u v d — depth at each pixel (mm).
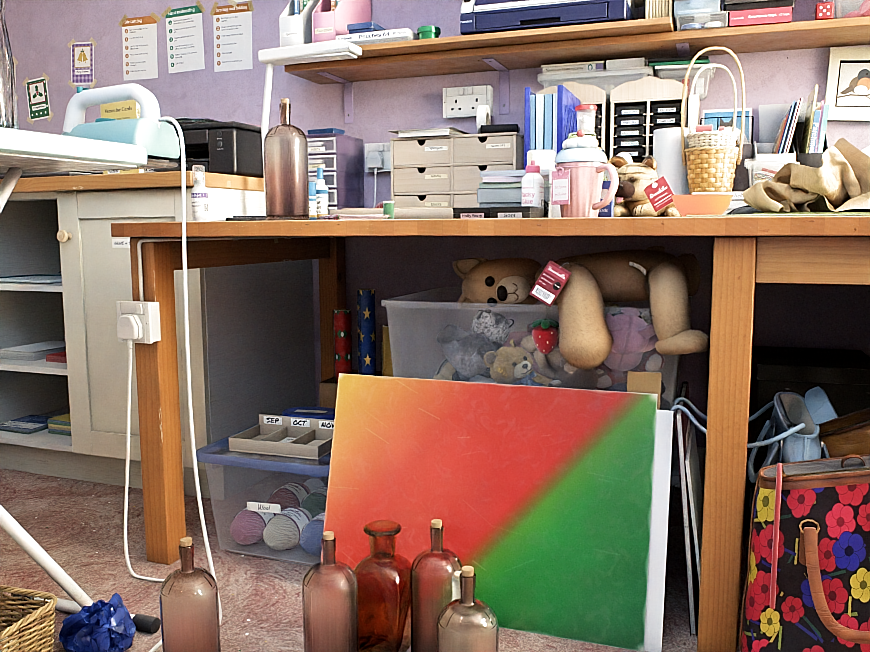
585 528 1412
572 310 1358
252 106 2551
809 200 1267
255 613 1494
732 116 1948
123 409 2138
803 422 1387
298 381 2479
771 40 1886
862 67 1925
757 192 1271
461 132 2215
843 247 1188
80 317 2144
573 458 1437
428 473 1527
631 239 2183
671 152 1892
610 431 1422
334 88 2443
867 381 1667
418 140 2170
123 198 2047
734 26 1833
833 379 1689
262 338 2273
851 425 1525
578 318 1352
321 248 2355
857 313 2006
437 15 2302
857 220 1151
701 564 1309
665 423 1394
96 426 2179
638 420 1409
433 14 2306
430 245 2392
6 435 2350
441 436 1529
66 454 2305
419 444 1542
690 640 1384
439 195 2146
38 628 1242
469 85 2293
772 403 1490
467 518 1488
